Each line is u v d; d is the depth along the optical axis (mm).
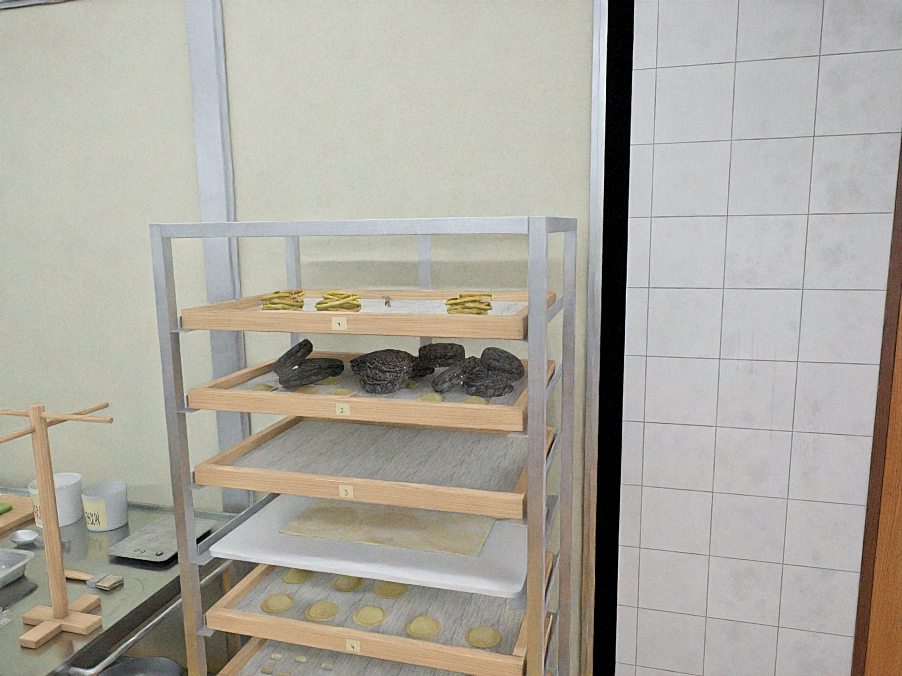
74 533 1724
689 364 1442
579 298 1505
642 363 1469
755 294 1383
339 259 1652
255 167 1675
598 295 1471
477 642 1191
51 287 1916
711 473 1466
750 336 1398
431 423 1078
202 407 1197
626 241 1436
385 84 1548
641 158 1401
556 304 1314
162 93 1714
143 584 1470
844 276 1332
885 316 1320
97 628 1309
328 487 1151
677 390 1458
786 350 1384
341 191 1622
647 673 1583
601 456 1528
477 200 1533
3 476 2090
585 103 1434
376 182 1593
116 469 1959
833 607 1441
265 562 1226
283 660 1382
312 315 1106
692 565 1511
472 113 1504
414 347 1635
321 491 1156
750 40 1310
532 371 997
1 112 1864
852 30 1261
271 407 1157
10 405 2033
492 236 1537
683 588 1526
